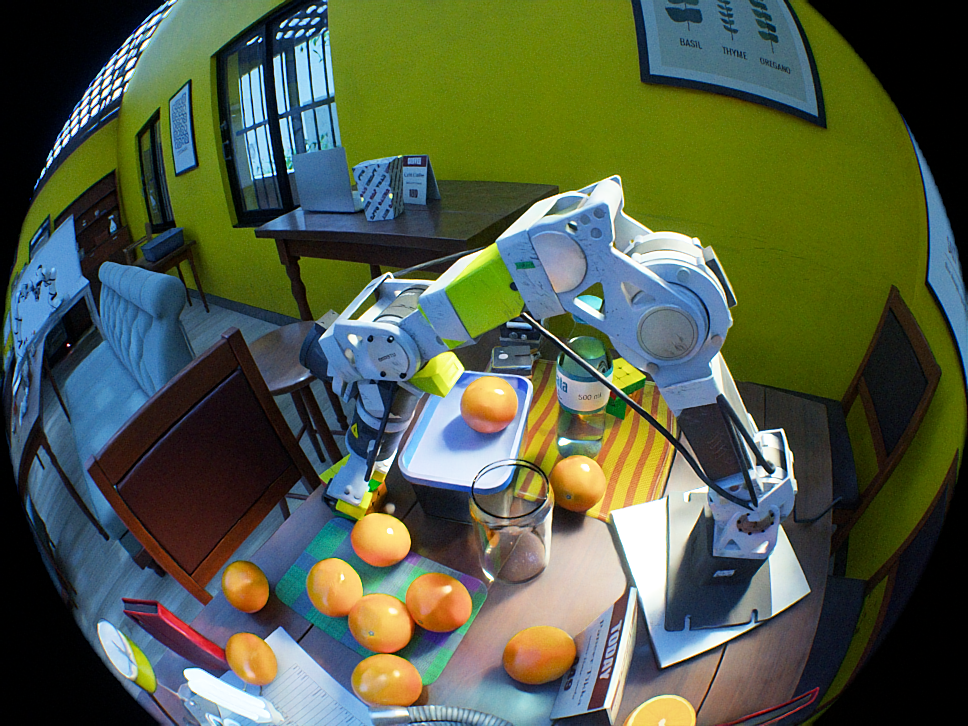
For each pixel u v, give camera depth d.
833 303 0.933
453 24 1.031
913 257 0.626
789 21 0.458
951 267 0.277
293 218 1.219
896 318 0.661
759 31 0.581
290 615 0.382
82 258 3.006
